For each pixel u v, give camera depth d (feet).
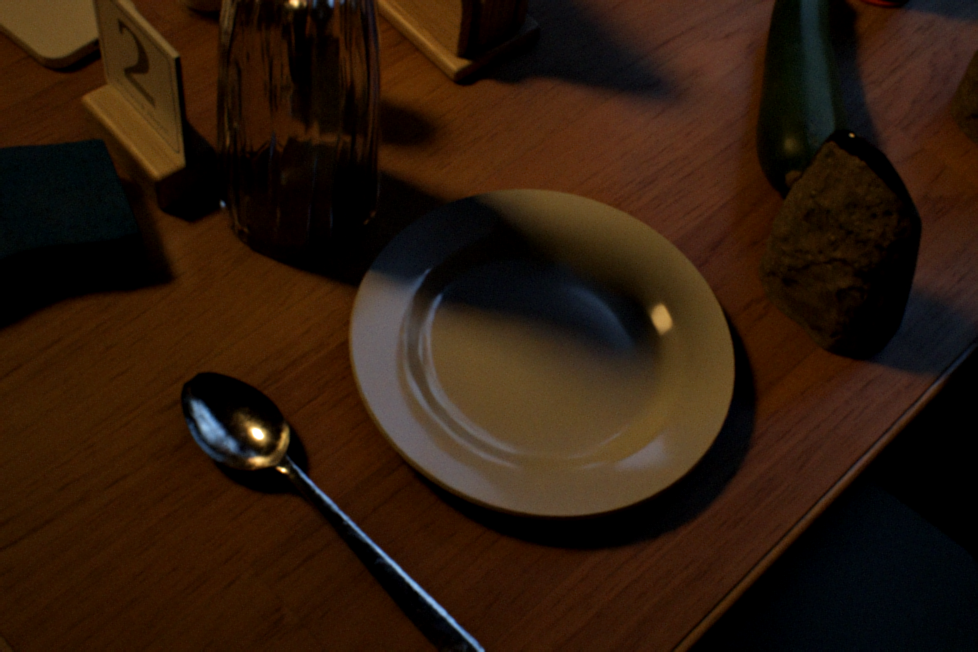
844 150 1.979
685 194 2.329
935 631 2.939
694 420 1.987
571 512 1.852
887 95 2.577
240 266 2.073
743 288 2.225
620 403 2.018
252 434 1.893
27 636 1.680
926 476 4.962
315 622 1.756
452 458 1.877
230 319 2.012
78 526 1.777
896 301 2.093
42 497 1.792
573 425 1.980
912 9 2.750
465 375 1.999
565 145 2.348
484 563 1.848
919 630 2.934
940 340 2.233
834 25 2.675
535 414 1.980
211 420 1.891
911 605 2.967
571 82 2.445
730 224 2.306
